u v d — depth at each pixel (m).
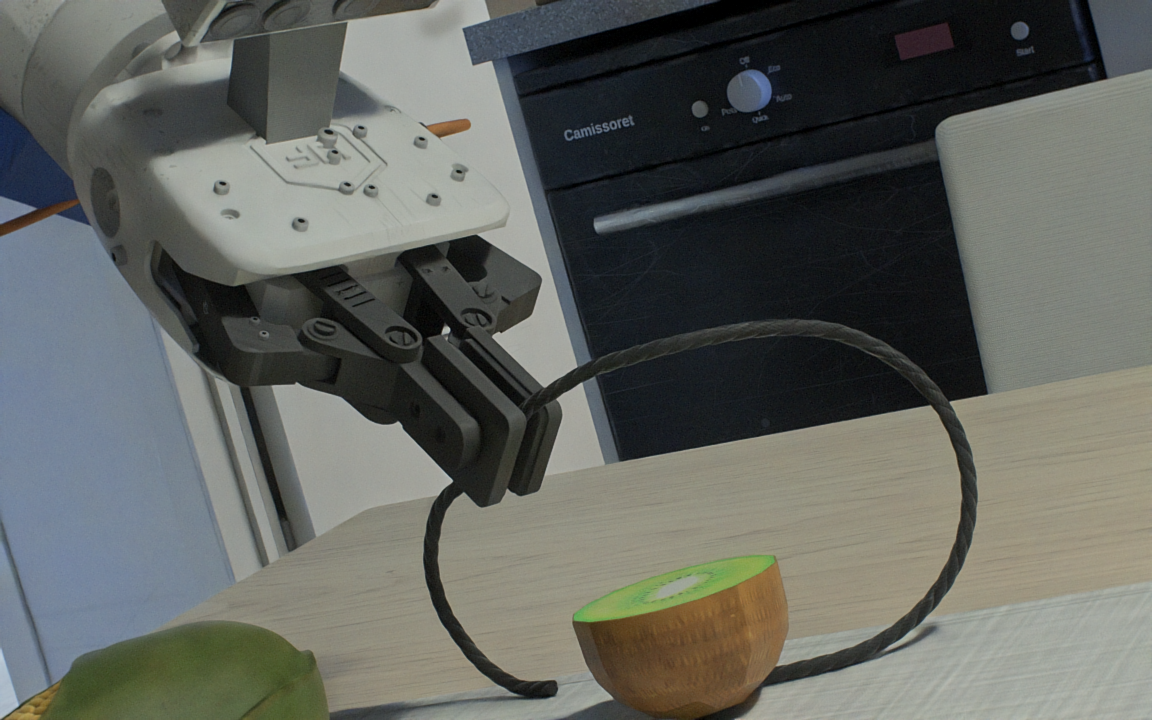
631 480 1.132
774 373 2.882
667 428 2.952
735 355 2.897
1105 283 1.383
